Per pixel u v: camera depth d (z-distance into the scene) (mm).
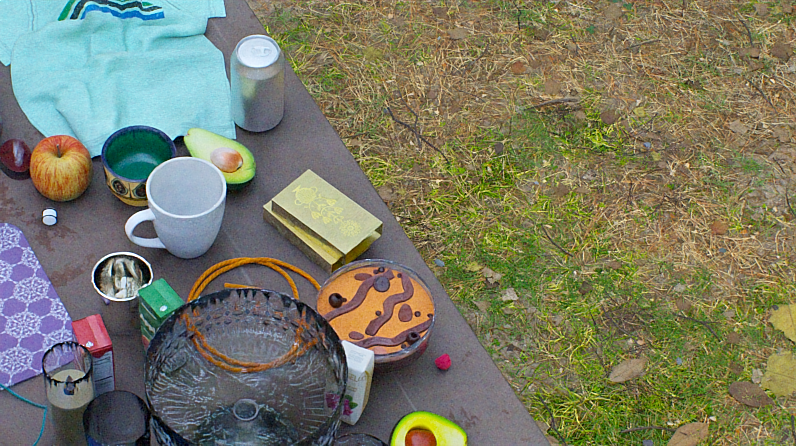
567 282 3868
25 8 3014
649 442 3676
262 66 2822
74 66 2960
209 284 2766
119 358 2693
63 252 2785
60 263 2774
